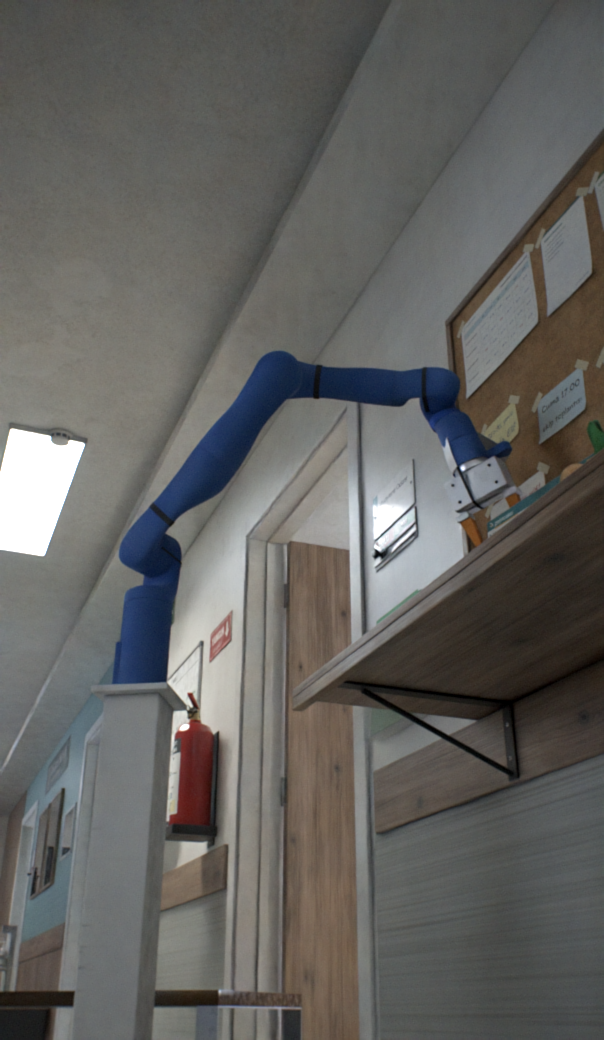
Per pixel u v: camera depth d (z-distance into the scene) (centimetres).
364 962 225.6
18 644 643.7
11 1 234.9
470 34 228.4
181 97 259.5
